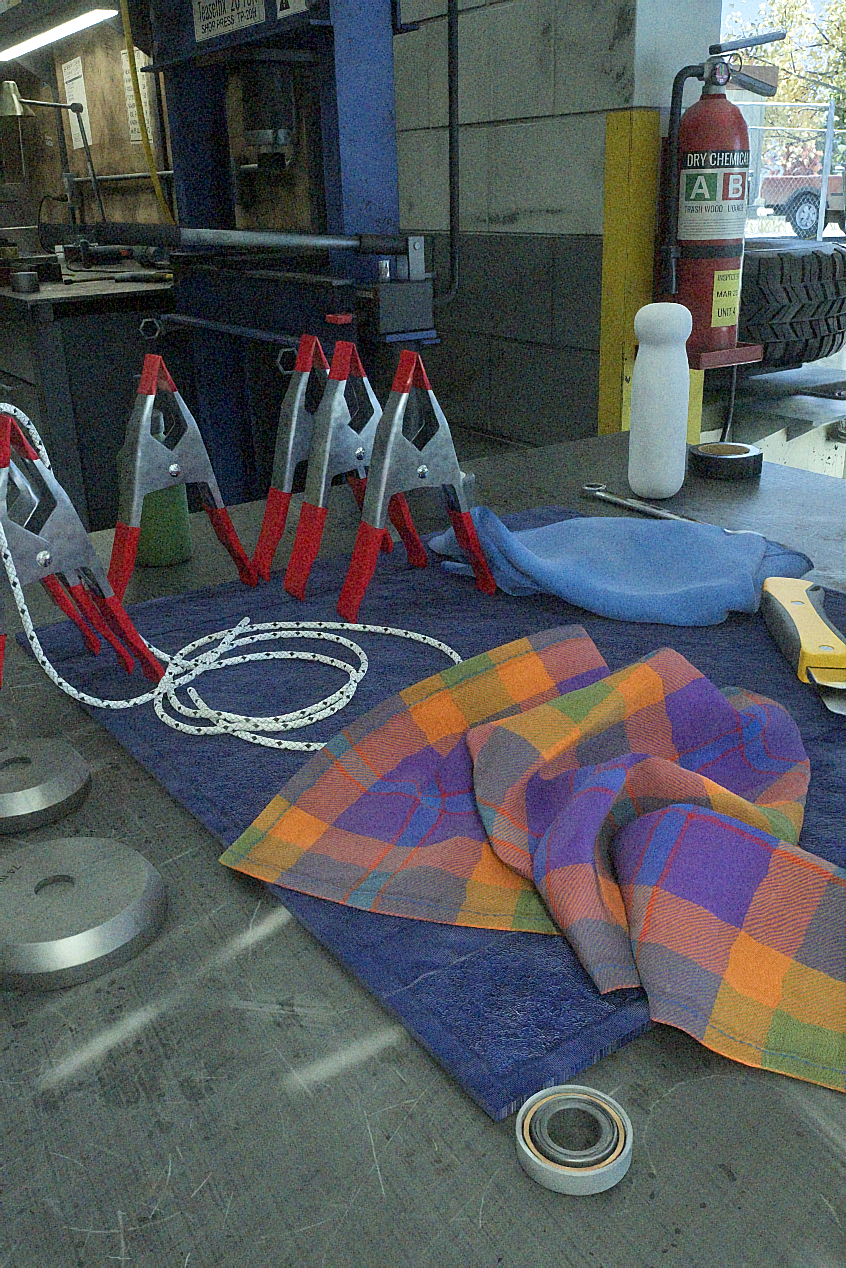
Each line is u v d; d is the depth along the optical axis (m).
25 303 2.332
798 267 2.493
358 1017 0.345
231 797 0.463
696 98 1.871
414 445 0.633
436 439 0.619
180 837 0.444
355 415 0.679
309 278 1.849
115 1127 0.307
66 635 0.638
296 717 0.526
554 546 0.688
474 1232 0.272
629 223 1.867
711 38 1.849
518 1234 0.271
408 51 2.270
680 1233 0.270
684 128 1.775
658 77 1.814
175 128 2.274
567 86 1.916
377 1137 0.301
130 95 3.458
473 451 2.411
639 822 0.382
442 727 0.483
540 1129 0.292
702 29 1.833
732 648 0.590
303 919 0.386
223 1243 0.272
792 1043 0.326
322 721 0.525
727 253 1.820
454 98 1.774
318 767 0.460
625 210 1.865
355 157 1.788
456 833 0.421
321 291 1.902
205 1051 0.333
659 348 0.832
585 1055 0.320
